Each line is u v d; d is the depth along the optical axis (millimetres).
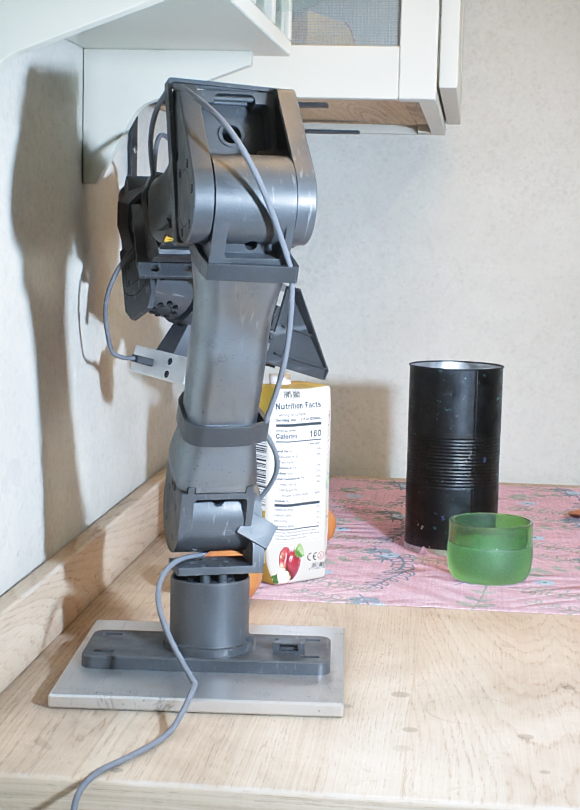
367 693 1154
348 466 2179
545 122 2099
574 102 2092
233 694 1109
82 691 1107
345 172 2134
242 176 1045
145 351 1415
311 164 1066
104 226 1485
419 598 1446
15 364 1207
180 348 1391
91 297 1444
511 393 2143
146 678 1142
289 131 1081
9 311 1186
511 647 1290
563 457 2145
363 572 1548
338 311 2156
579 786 973
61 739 1036
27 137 1217
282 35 1338
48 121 1276
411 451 1648
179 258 1308
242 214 1045
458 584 1506
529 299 2127
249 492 1169
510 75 2097
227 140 1163
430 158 2120
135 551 1582
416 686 1174
